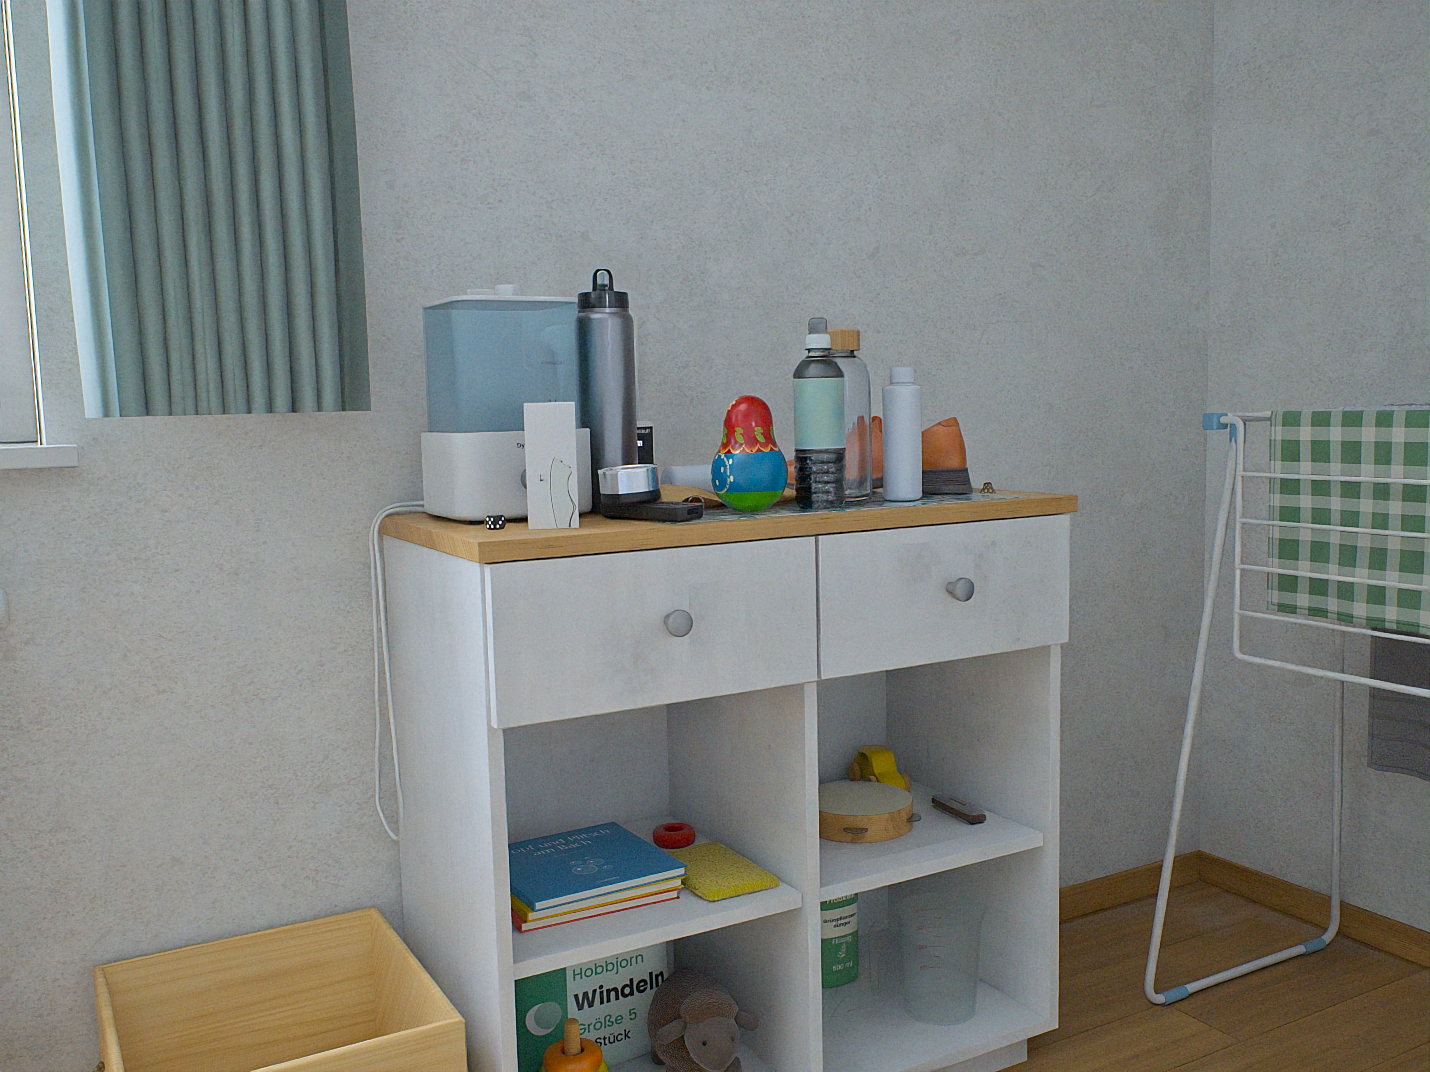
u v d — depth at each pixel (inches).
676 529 54.69
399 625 62.66
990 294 82.28
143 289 53.24
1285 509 69.44
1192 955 83.80
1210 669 94.67
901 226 78.39
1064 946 85.63
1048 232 84.26
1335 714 81.32
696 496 61.05
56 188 55.96
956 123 79.79
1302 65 84.48
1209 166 91.16
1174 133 89.18
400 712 63.73
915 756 78.09
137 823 59.77
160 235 53.52
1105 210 86.59
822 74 74.70
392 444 64.15
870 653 60.44
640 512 57.28
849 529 59.14
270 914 63.14
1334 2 82.19
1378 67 79.95
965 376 81.84
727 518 57.24
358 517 63.62
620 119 68.71
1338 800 82.50
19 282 61.30
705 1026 59.20
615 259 69.25
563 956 55.15
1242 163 89.03
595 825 67.18
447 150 64.27
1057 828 68.56
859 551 59.62
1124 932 87.62
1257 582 90.54
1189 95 89.58
